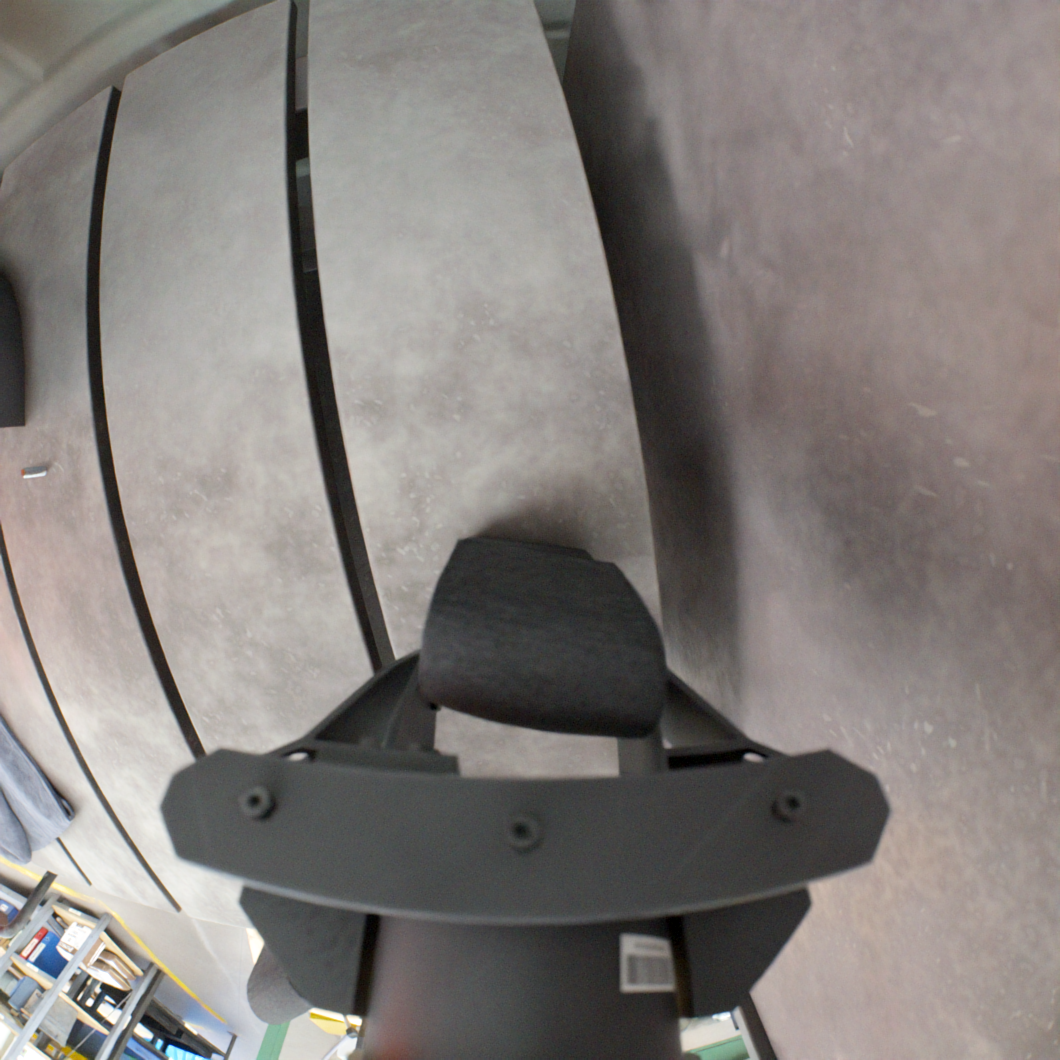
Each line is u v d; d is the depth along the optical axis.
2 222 0.154
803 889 0.064
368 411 0.195
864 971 0.114
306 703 0.217
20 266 0.164
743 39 0.106
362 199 0.177
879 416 0.120
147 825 0.233
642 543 0.209
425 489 0.201
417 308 0.188
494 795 0.058
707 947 0.058
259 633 0.210
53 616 0.204
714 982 0.053
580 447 0.201
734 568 0.257
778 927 0.059
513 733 0.223
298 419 0.194
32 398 0.181
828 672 0.168
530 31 0.162
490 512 0.204
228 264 0.179
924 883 0.096
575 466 0.202
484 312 0.189
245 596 0.206
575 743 0.225
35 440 0.186
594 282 0.189
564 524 0.206
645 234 0.276
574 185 0.180
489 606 0.098
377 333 0.189
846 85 0.078
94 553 0.199
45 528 0.195
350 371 0.191
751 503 0.223
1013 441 0.071
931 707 0.106
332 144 0.171
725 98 0.136
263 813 0.051
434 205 0.180
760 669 0.237
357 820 0.054
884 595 0.130
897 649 0.124
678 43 0.145
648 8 0.150
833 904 0.151
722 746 0.095
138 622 0.207
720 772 0.060
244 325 0.185
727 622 0.279
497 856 0.051
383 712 0.118
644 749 0.094
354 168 0.174
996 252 0.060
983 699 0.085
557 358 0.194
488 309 0.189
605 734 0.093
